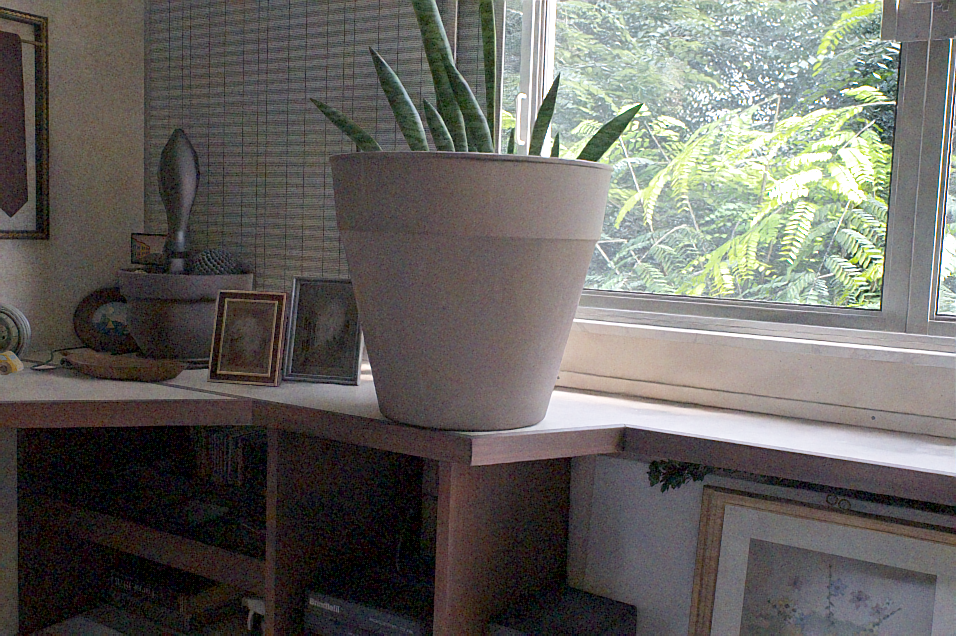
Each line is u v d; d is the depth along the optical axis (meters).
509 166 1.361
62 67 2.166
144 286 1.930
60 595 2.243
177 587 2.234
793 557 1.645
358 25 2.004
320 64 2.064
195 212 2.294
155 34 2.328
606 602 1.756
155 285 1.923
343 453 1.895
